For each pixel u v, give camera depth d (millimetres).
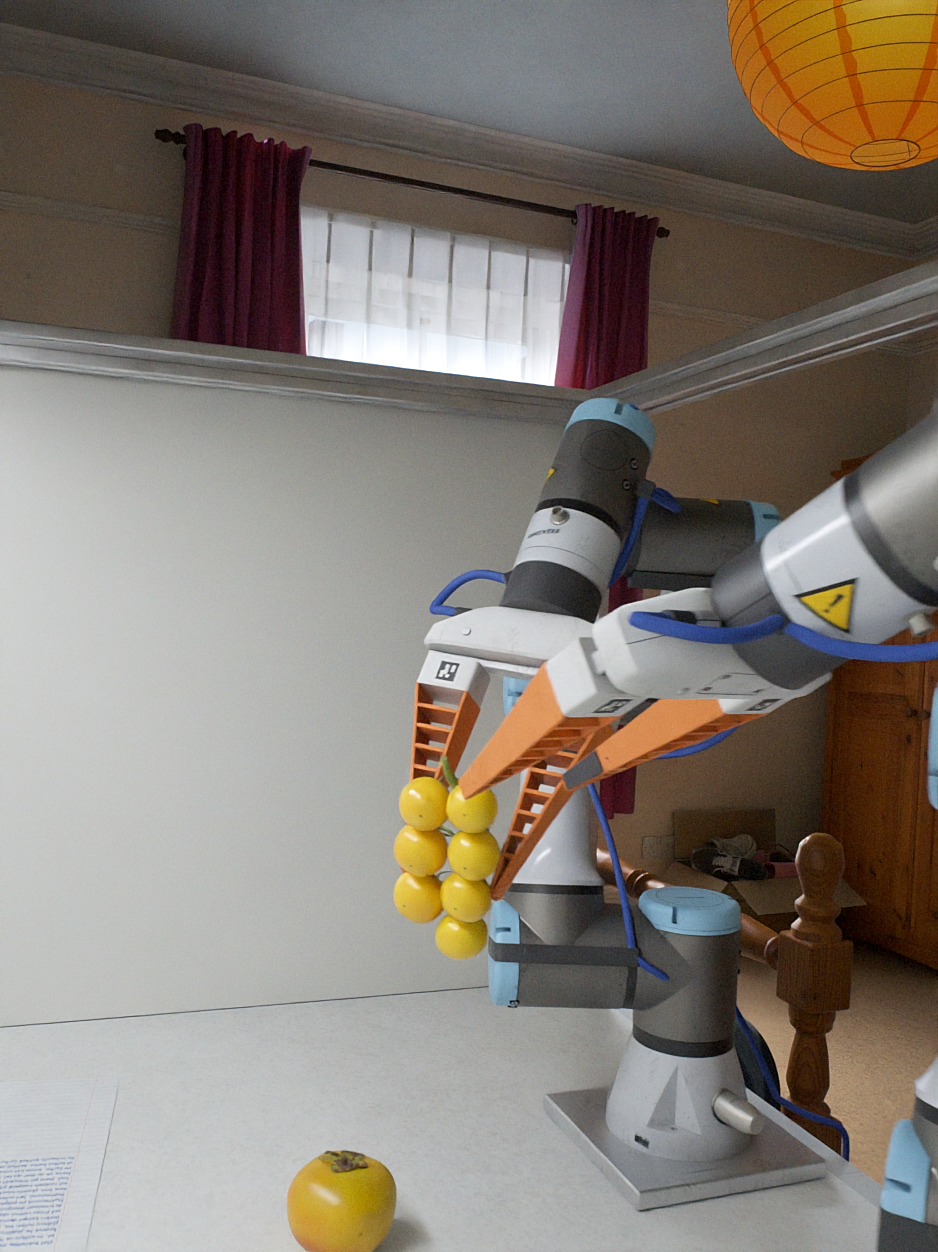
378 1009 1256
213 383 1192
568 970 913
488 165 3759
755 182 3955
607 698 453
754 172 3866
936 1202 517
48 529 1153
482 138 3643
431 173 3700
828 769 4114
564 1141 960
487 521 1326
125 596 1182
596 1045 1179
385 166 3639
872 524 399
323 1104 1011
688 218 4083
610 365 3828
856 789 3973
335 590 1264
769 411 4252
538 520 713
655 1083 922
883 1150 2424
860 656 415
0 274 3213
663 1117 917
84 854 1177
